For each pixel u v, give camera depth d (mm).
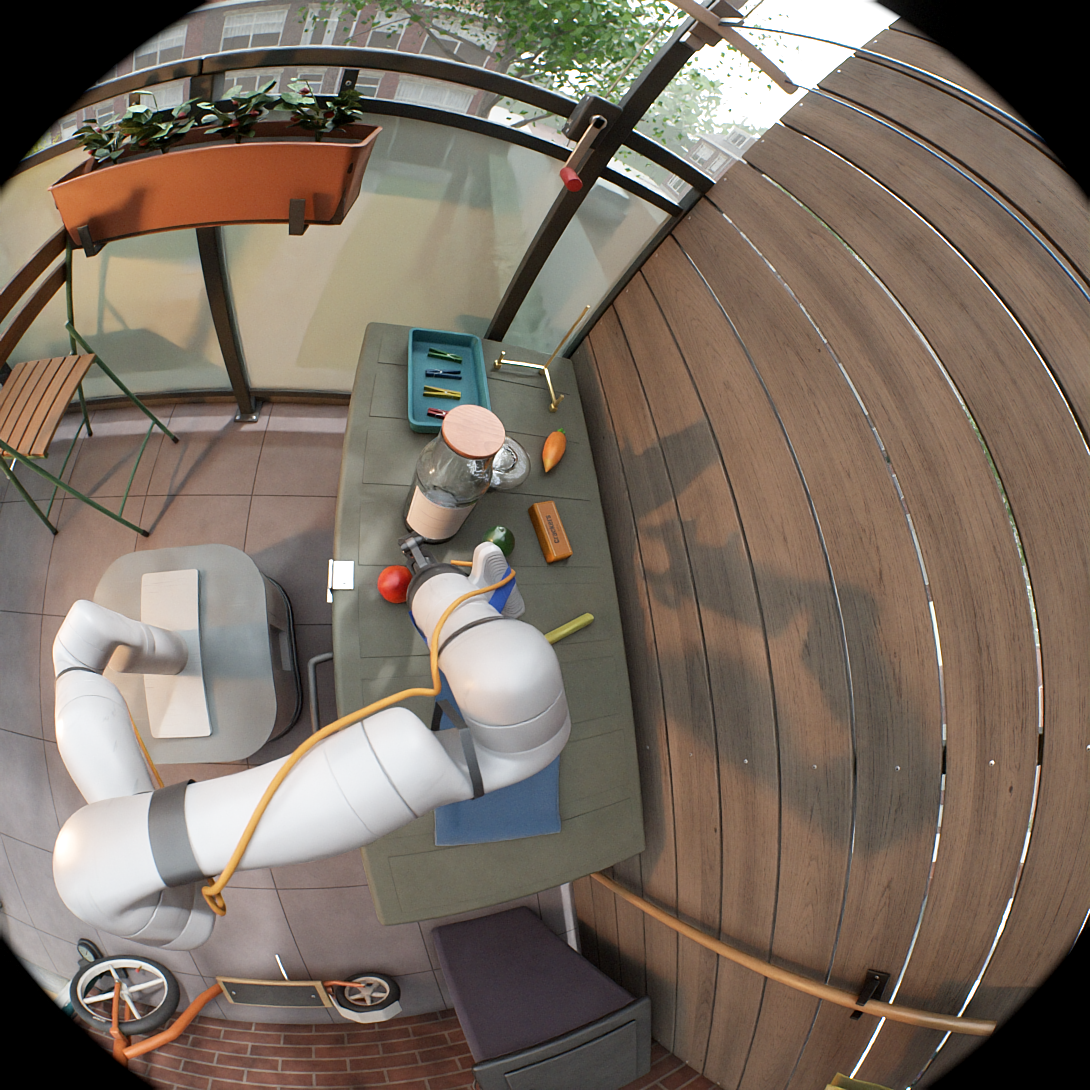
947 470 256
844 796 339
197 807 121
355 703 483
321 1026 444
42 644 470
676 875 588
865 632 356
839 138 213
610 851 566
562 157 443
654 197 529
